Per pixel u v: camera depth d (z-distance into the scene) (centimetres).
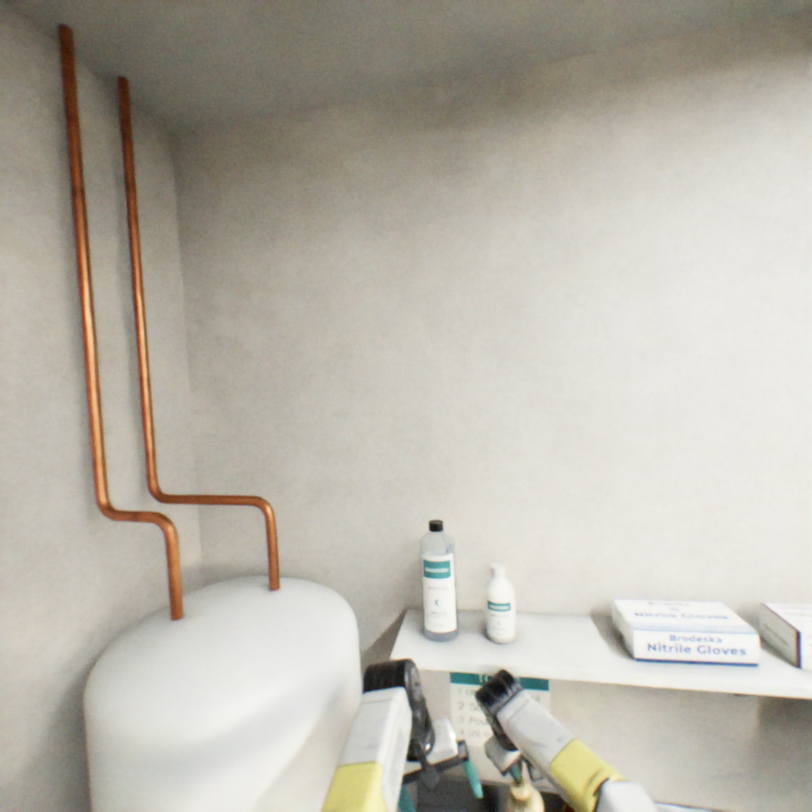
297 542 111.3
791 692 71.6
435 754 64.4
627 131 91.7
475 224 98.9
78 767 80.2
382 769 46.5
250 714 62.3
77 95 86.6
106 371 90.3
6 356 71.3
